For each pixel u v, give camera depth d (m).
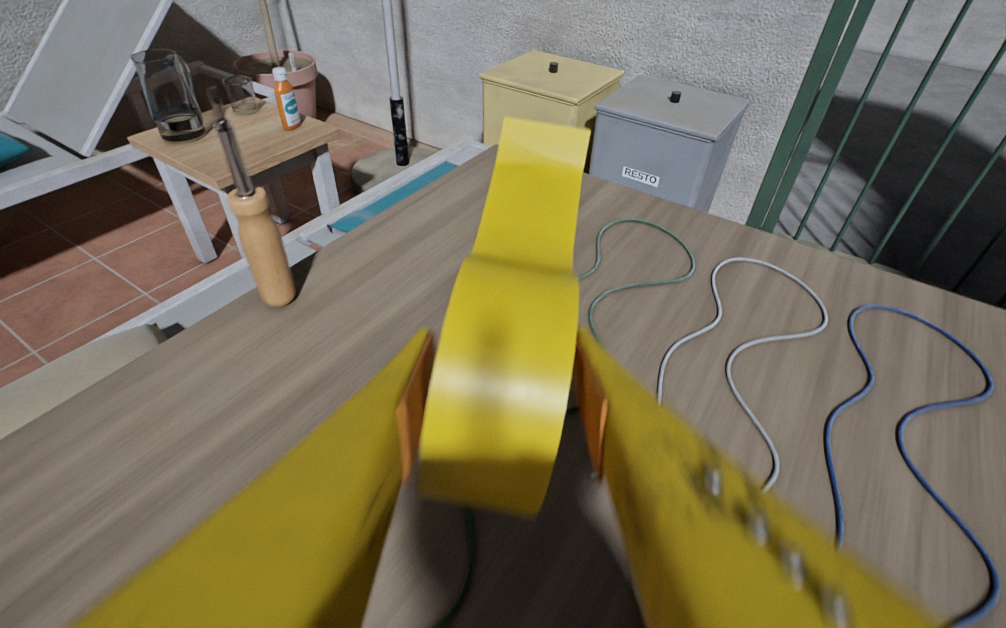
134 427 0.356
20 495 0.318
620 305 0.467
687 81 1.637
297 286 0.472
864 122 2.796
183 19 2.184
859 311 0.469
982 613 0.282
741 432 0.369
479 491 0.140
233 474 0.332
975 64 3.544
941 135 2.697
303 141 1.445
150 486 0.325
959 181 2.316
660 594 0.071
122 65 1.572
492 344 0.132
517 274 0.150
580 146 0.204
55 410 0.364
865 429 0.374
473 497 0.144
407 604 0.279
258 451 0.345
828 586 0.058
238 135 1.460
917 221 2.049
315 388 0.386
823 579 0.059
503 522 0.315
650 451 0.086
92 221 1.866
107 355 0.827
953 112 2.949
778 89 1.509
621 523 0.094
